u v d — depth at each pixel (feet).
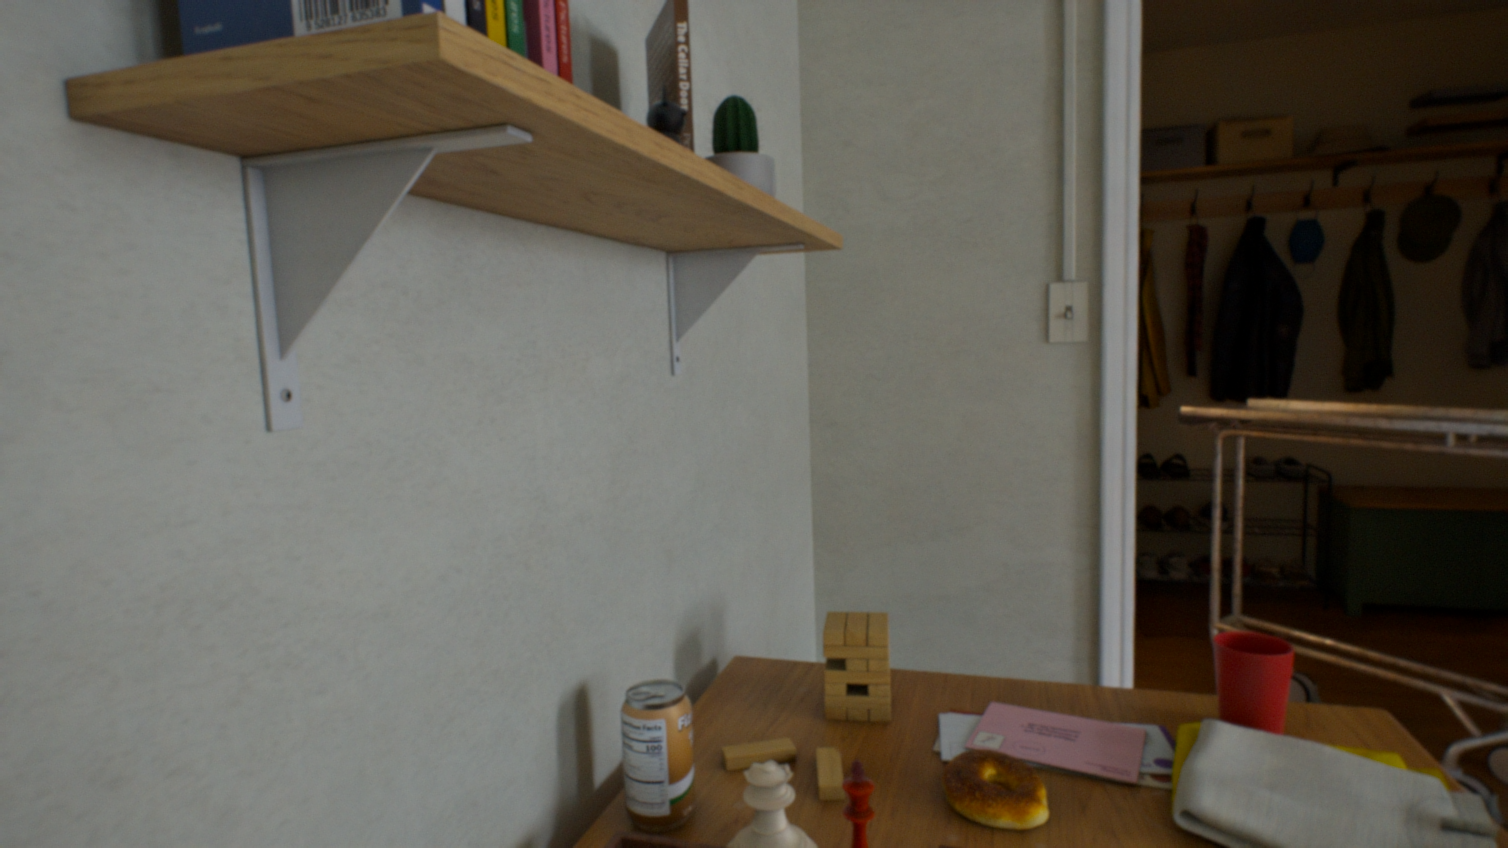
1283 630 8.019
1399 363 11.339
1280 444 11.870
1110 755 2.797
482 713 2.196
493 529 2.245
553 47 1.492
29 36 1.185
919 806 2.575
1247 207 11.602
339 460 1.730
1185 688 8.835
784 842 2.289
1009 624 5.525
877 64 5.381
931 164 5.350
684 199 2.129
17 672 1.168
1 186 1.152
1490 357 10.900
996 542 5.491
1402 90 10.994
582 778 2.706
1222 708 2.945
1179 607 11.353
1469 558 10.299
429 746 1.995
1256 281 11.683
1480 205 10.883
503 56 1.160
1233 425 8.257
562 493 2.592
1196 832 2.337
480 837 2.186
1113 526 5.222
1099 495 5.270
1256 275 11.644
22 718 1.174
